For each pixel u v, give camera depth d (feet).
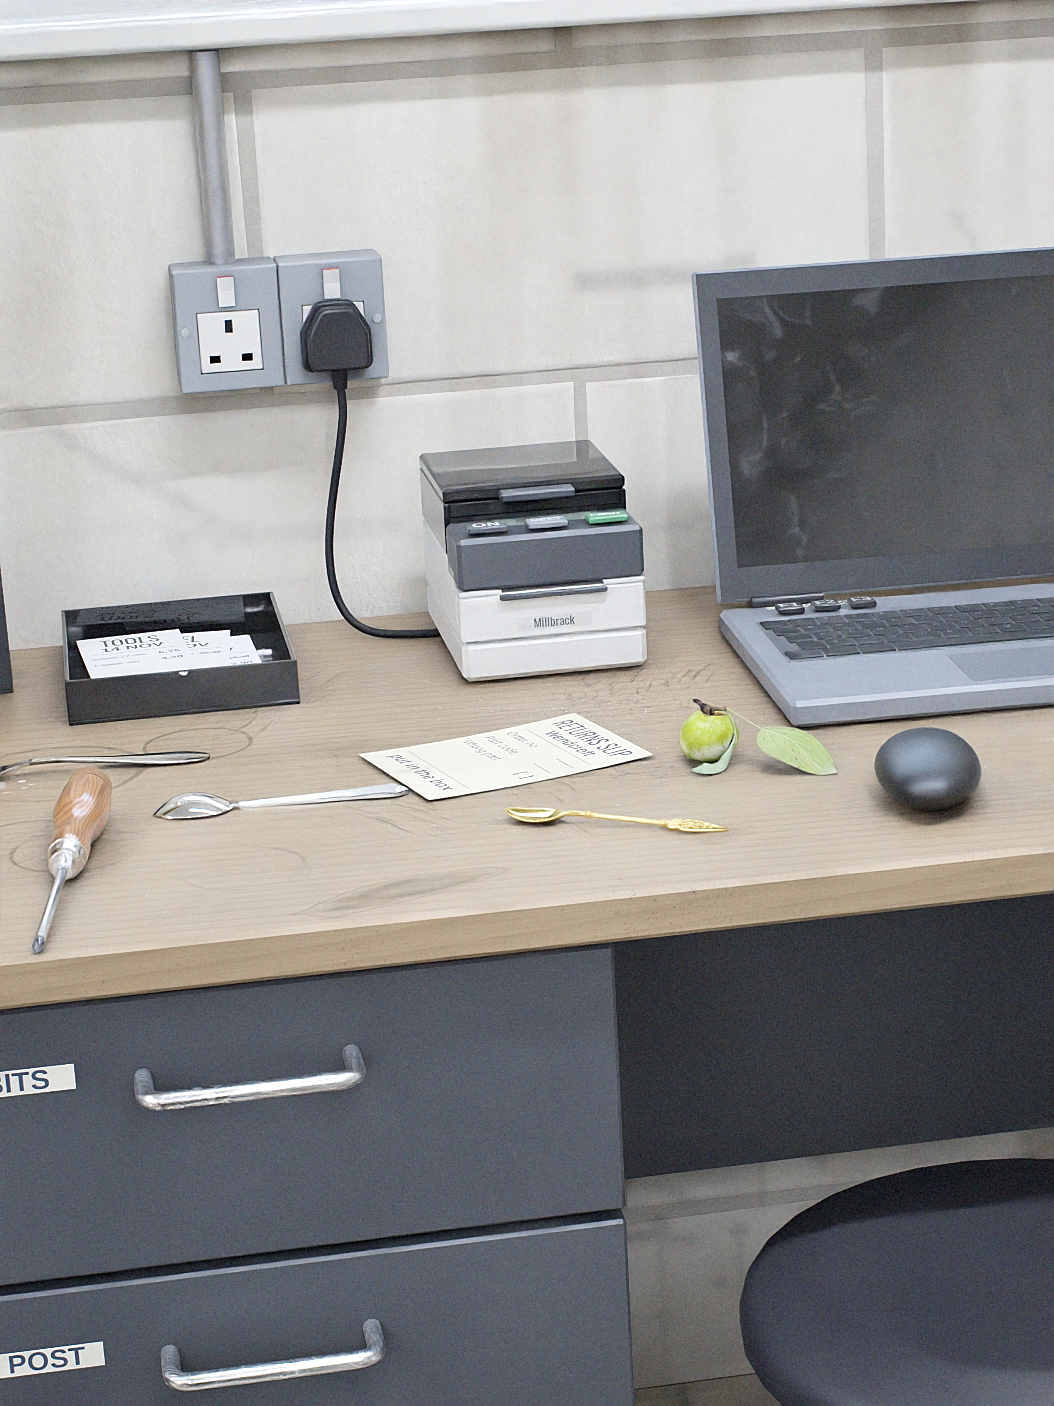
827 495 6.531
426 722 6.011
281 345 6.576
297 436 6.779
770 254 6.854
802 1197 7.563
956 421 6.560
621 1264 5.219
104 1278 5.082
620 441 6.917
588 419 6.892
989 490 6.574
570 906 4.969
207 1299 5.100
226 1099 4.865
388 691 6.247
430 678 6.328
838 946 7.080
